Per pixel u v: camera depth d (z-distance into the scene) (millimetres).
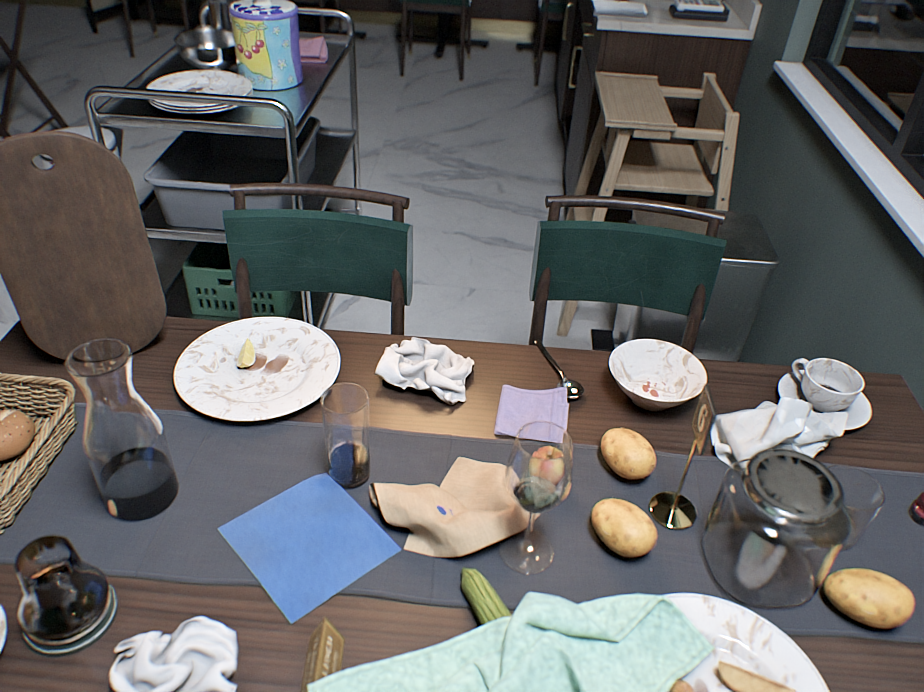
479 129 4092
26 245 1124
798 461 948
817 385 1224
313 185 1628
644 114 2297
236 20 2036
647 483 1129
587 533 1050
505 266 3007
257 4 2058
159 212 2203
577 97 3147
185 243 3025
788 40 2211
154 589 950
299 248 1665
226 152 2509
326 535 1025
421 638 915
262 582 962
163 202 2091
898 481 1156
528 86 4664
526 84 4691
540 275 1706
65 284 1183
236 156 2512
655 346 1308
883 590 925
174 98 1824
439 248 3091
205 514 1044
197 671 866
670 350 1302
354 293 1730
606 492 1111
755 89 2458
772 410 1169
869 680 901
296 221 1627
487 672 851
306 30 5220
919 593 999
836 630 949
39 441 1036
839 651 929
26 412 1181
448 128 4082
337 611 938
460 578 982
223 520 1038
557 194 3526
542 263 1686
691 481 1136
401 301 1691
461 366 1288
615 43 2563
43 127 3836
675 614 926
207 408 1178
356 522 1044
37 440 1035
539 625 876
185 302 2404
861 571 954
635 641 899
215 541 1009
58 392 1145
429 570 990
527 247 3132
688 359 1283
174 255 2952
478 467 1125
